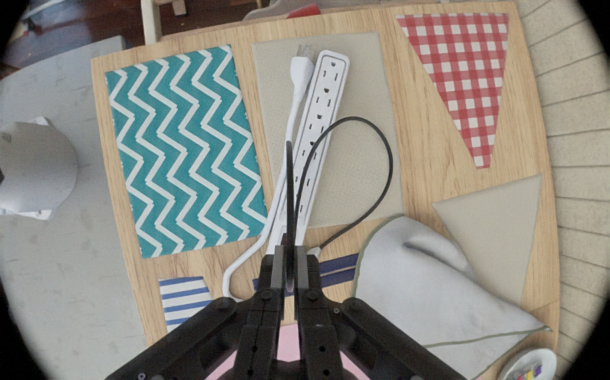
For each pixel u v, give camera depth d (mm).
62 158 432
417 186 330
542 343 350
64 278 462
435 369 92
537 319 347
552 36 315
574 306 341
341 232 317
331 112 295
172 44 307
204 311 115
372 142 325
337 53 294
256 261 318
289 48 316
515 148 340
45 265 458
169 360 92
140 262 308
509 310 329
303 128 294
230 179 313
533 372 344
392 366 100
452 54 331
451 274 309
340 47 321
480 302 311
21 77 449
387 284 325
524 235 342
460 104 333
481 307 313
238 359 90
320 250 313
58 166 422
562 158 343
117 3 1007
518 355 332
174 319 311
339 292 325
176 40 307
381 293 327
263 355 92
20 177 350
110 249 468
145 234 307
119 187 305
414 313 313
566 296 357
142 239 307
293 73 298
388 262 308
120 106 302
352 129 323
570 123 320
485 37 334
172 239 309
